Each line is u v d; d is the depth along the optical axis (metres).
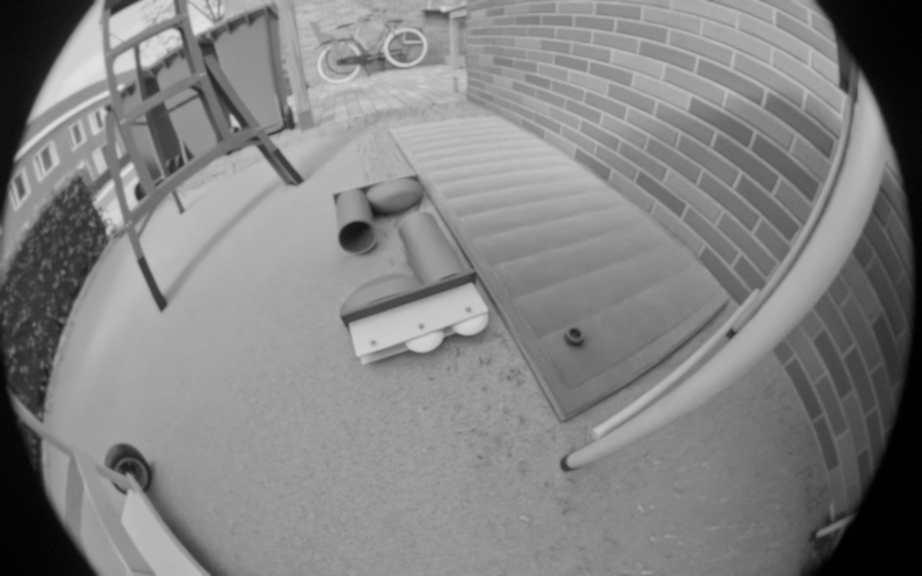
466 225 0.697
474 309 0.487
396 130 1.262
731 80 0.331
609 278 0.572
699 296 0.530
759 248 0.438
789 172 0.286
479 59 1.430
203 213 0.923
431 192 0.822
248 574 0.198
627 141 0.779
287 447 0.370
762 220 0.410
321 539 0.275
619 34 0.575
